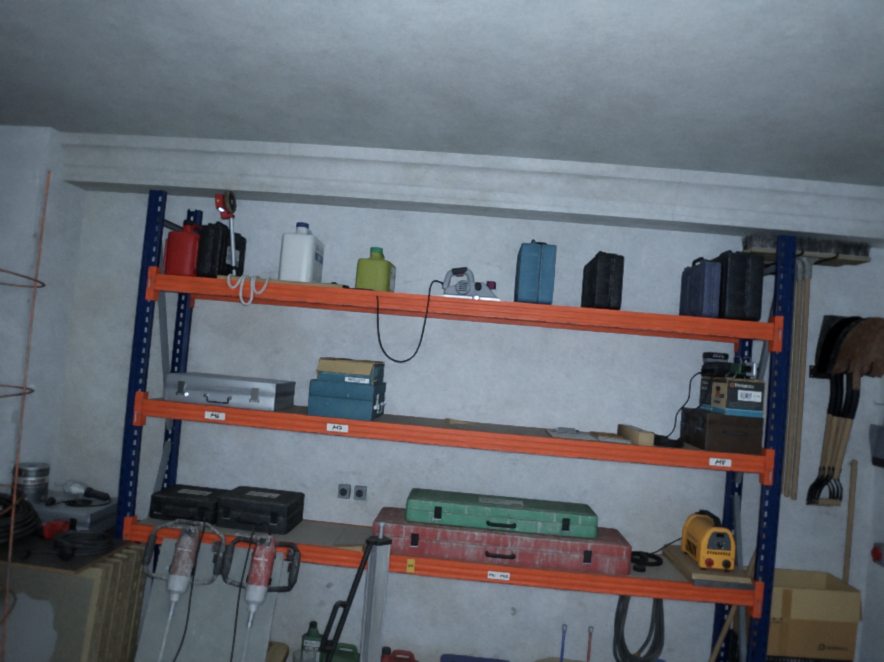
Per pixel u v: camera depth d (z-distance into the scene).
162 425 3.527
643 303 3.406
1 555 2.516
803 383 3.000
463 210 3.383
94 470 3.537
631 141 2.820
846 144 2.591
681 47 1.960
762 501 2.815
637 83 2.243
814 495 3.221
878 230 3.138
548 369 3.418
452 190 3.275
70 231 3.519
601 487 3.370
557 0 1.770
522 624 3.358
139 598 2.852
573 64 2.147
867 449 3.297
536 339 3.430
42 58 2.409
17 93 2.802
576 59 2.109
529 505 3.060
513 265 3.457
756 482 3.324
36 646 2.492
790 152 2.753
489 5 1.828
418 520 2.979
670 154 2.937
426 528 2.919
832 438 3.194
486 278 3.462
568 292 3.433
